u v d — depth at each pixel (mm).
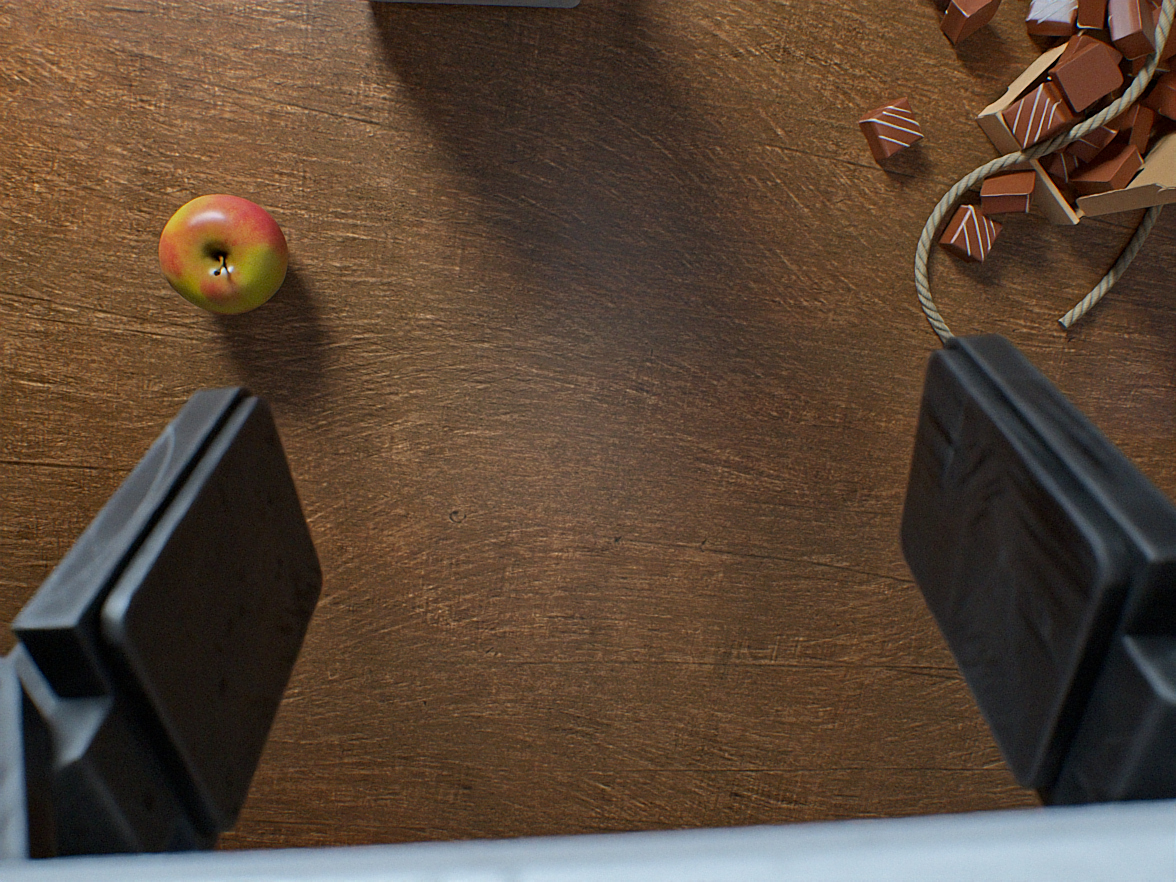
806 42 454
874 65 460
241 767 82
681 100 454
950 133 474
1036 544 71
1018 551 74
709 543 520
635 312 480
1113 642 64
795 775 568
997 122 457
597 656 531
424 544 501
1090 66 423
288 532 98
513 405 486
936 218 478
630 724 545
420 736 532
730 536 520
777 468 512
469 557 506
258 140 437
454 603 512
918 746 573
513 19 436
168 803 72
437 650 518
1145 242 502
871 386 506
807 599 536
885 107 459
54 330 449
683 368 491
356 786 536
